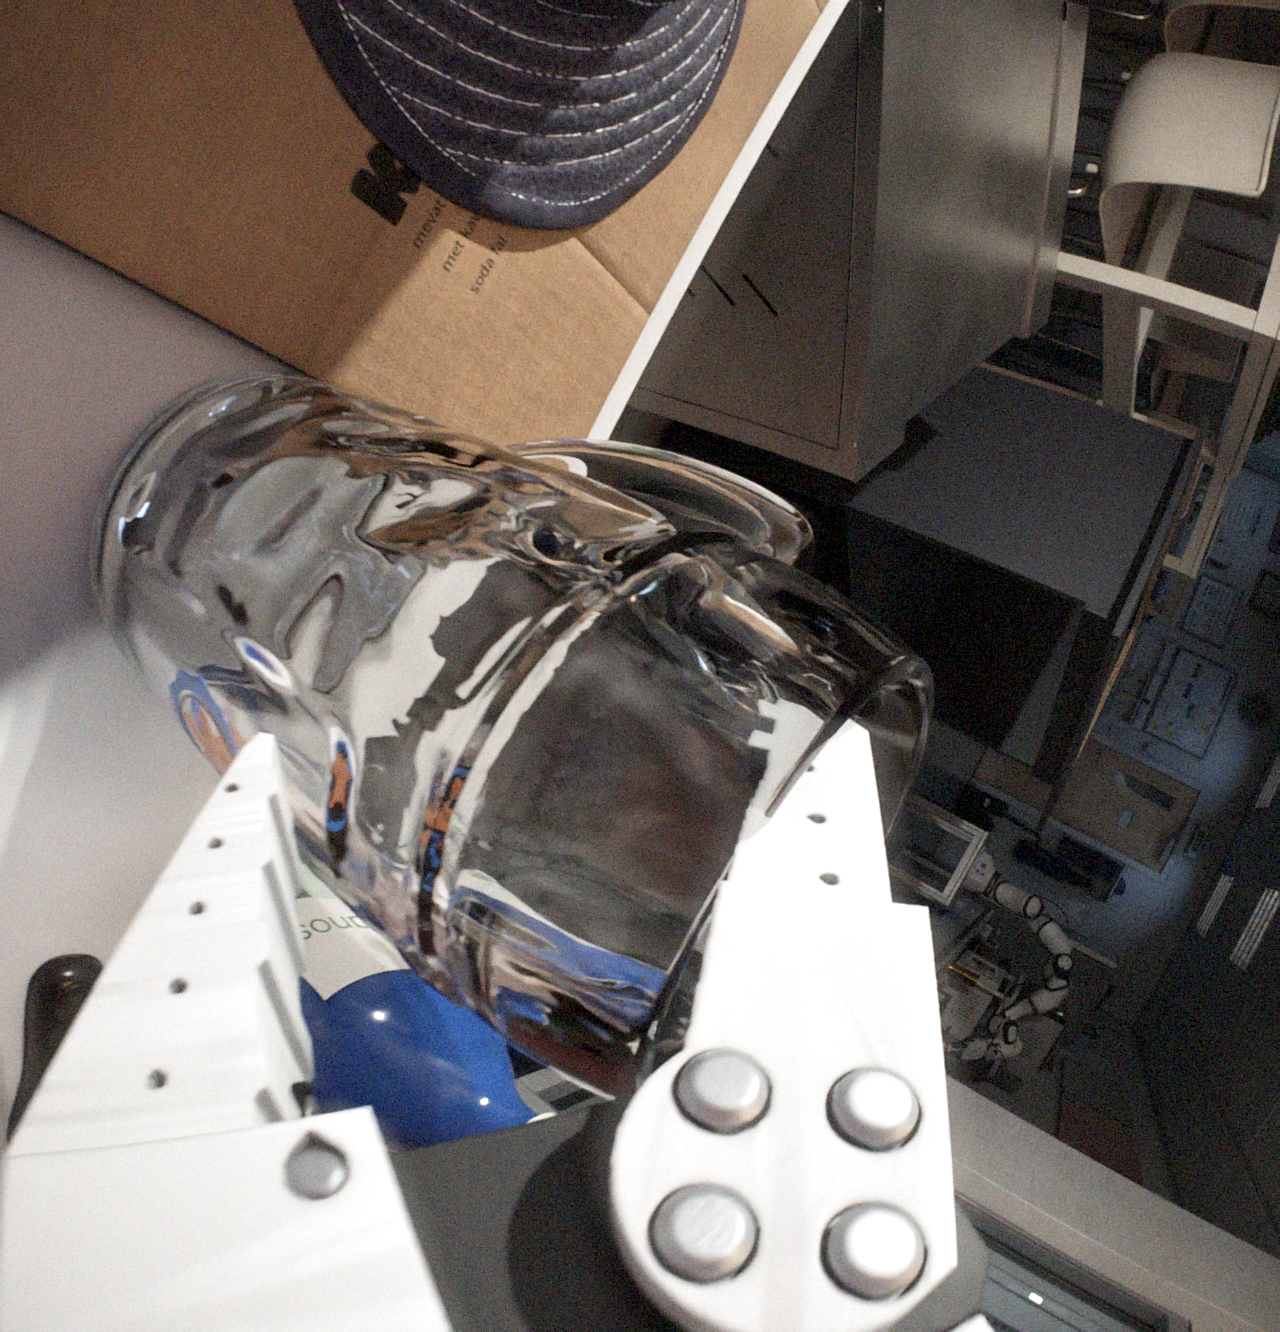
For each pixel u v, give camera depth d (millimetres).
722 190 276
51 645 163
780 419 880
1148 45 1948
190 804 212
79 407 148
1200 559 2526
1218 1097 3504
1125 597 1278
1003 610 2013
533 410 249
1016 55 772
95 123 119
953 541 1422
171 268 147
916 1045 53
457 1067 189
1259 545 6807
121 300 145
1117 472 1426
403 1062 182
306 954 192
